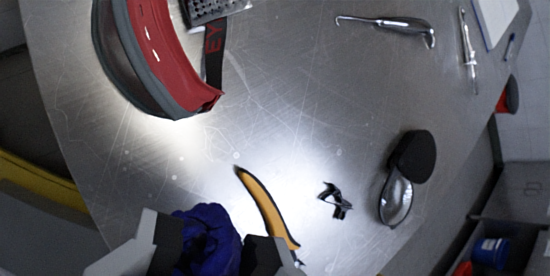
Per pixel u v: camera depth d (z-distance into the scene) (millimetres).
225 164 213
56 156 816
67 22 191
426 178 282
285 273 73
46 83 174
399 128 302
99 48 188
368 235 249
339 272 225
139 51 143
